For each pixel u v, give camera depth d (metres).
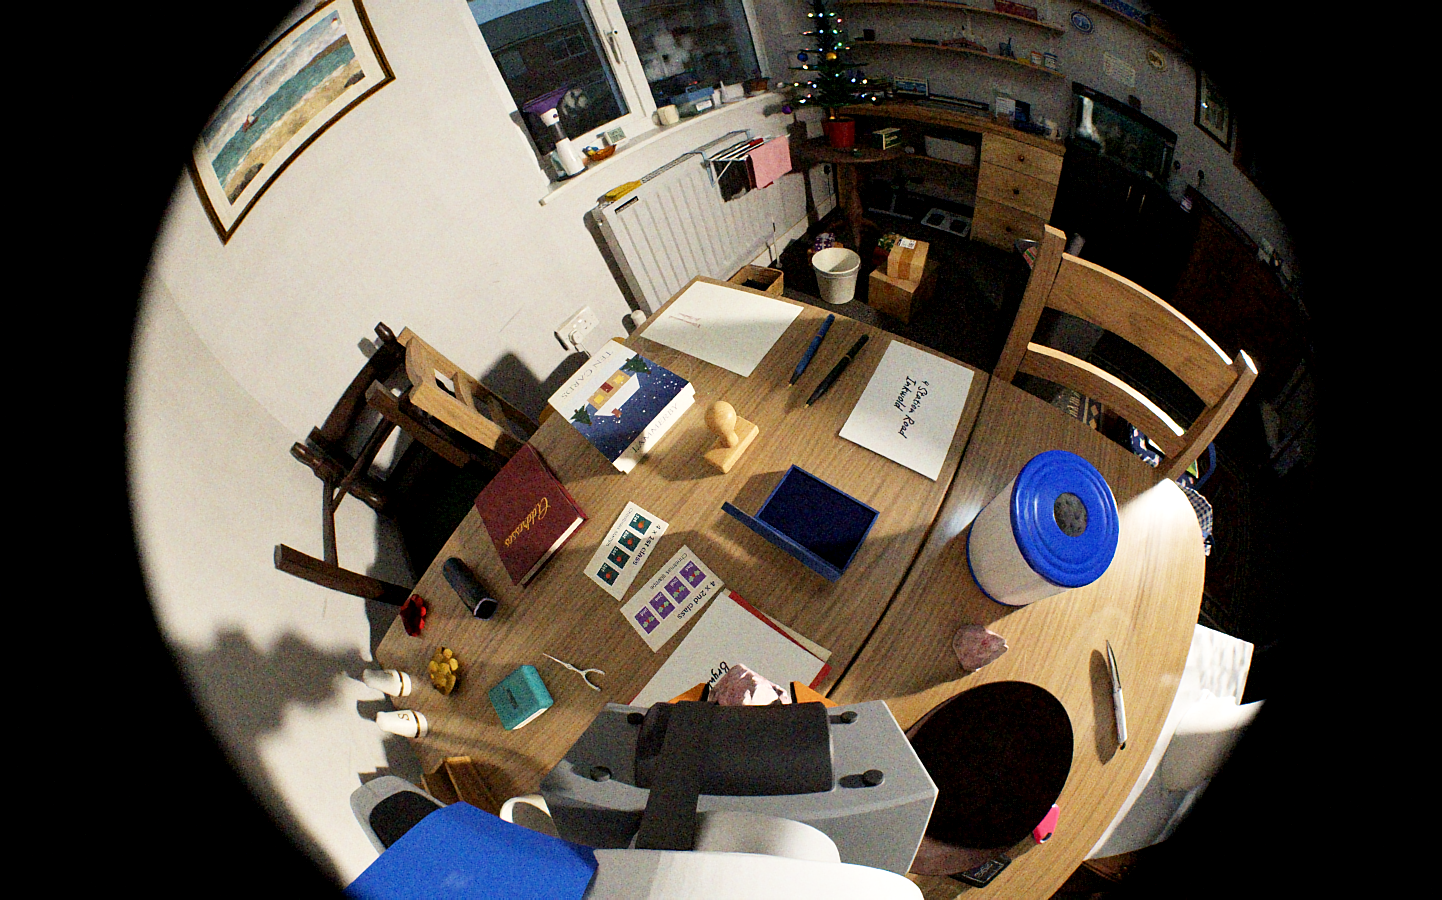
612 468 0.426
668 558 0.348
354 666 0.290
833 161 1.209
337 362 0.575
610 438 0.404
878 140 1.186
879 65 1.425
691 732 0.076
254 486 0.278
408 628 0.338
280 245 0.313
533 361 1.101
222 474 0.188
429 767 0.230
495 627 0.340
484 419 0.488
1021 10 0.477
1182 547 0.170
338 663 0.262
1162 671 0.117
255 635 0.127
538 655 0.314
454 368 0.683
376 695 0.287
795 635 0.280
